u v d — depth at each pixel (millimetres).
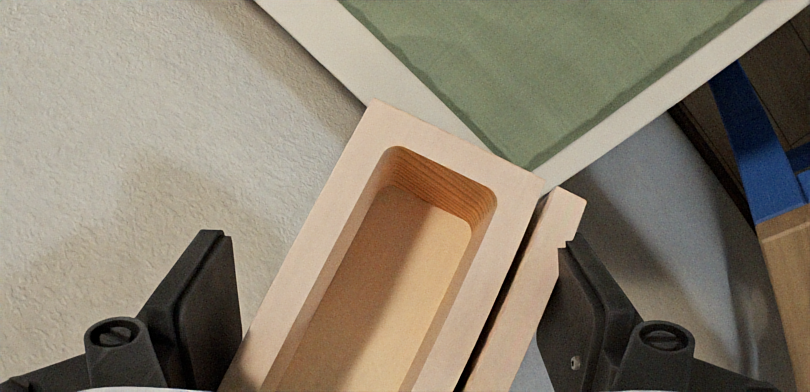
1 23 206
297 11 263
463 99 260
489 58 245
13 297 163
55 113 207
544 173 268
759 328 685
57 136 203
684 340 94
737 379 88
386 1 246
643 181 614
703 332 524
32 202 184
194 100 260
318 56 273
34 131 197
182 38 275
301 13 263
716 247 704
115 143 220
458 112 265
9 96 195
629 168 603
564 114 248
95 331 95
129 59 246
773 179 270
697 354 488
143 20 264
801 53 802
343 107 330
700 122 941
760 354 637
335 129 316
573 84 239
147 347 91
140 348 90
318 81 328
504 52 242
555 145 257
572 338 114
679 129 892
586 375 105
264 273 238
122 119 228
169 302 101
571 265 120
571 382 113
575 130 250
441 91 262
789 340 265
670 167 727
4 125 189
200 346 110
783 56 819
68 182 198
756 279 796
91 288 184
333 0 255
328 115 318
